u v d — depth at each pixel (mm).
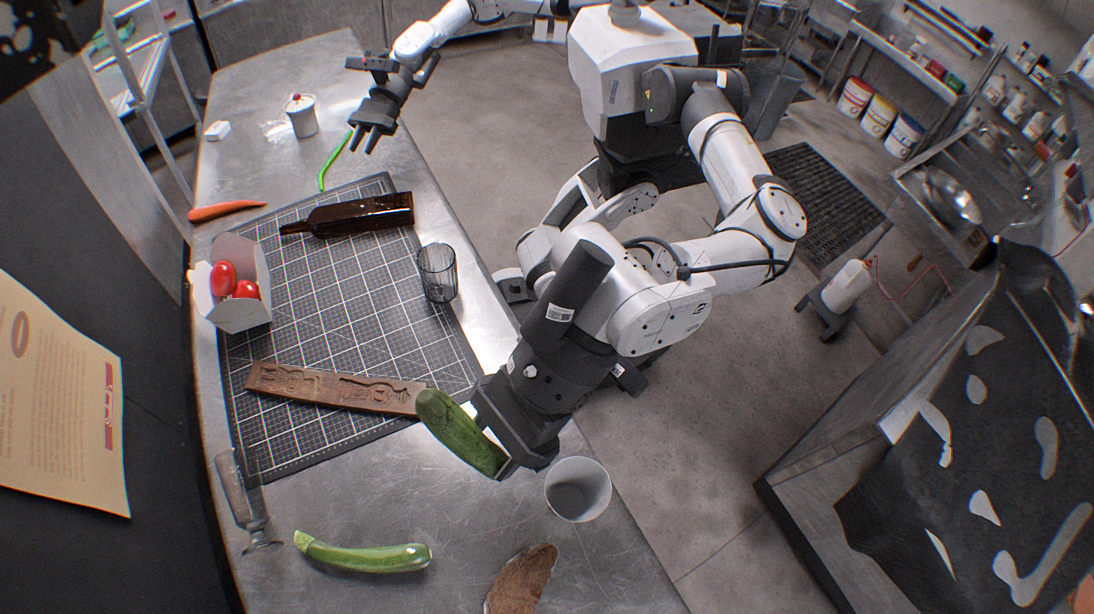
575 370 390
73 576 248
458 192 2223
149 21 1861
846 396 1443
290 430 631
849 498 924
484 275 827
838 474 1016
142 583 358
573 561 575
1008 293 692
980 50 2099
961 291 1060
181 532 509
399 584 533
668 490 1510
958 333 763
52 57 71
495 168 2347
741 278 444
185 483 590
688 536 1420
